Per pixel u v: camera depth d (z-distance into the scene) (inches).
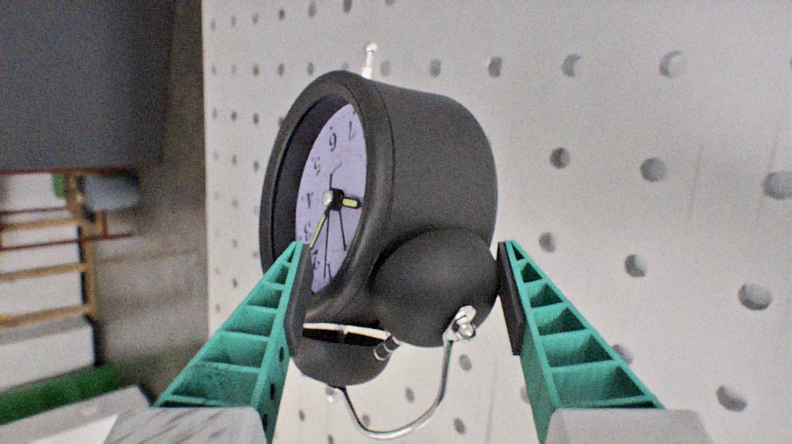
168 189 131.09
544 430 4.28
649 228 10.25
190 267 125.57
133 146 126.53
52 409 175.98
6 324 186.94
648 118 10.05
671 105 9.73
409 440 16.38
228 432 3.80
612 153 10.64
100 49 111.48
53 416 145.62
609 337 11.10
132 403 153.28
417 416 15.98
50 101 110.75
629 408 4.07
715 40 9.11
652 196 10.15
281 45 19.50
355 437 18.59
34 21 102.09
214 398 4.72
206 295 119.96
